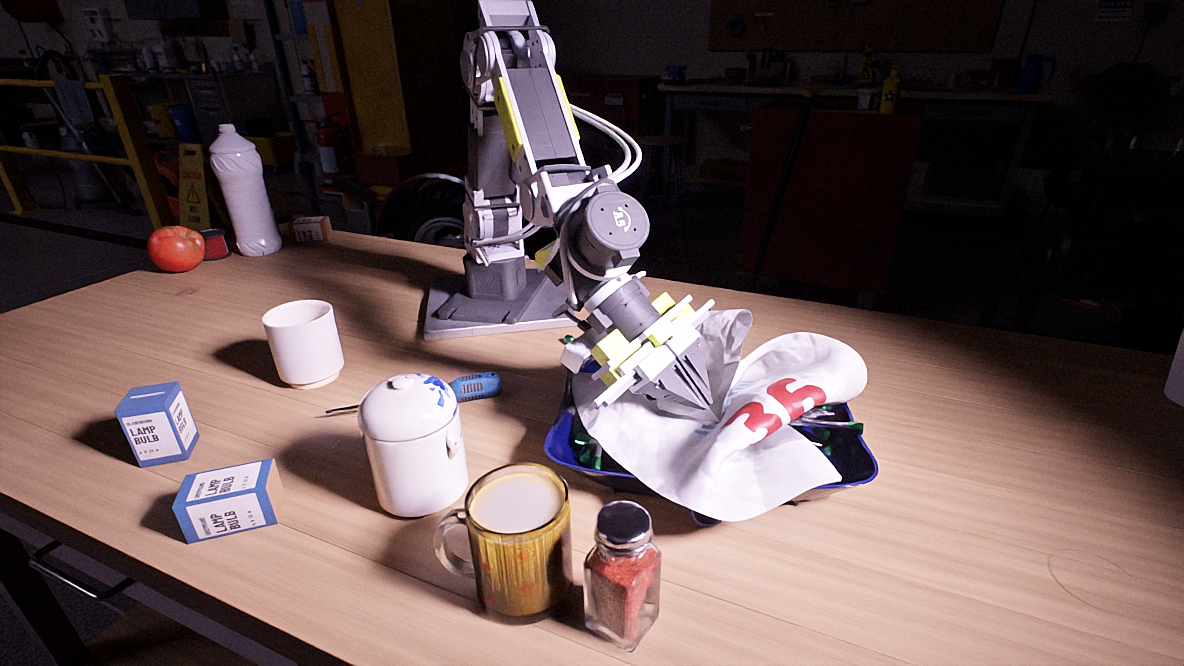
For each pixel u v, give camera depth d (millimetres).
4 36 8042
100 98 7780
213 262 1200
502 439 672
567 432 638
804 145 2676
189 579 503
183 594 514
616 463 615
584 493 593
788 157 2232
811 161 2689
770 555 521
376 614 472
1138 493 587
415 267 1165
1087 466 623
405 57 3777
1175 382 723
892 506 573
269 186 5501
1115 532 542
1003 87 3788
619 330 605
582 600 482
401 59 3749
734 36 4474
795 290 3218
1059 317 2894
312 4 3751
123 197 4874
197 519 530
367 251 1253
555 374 799
